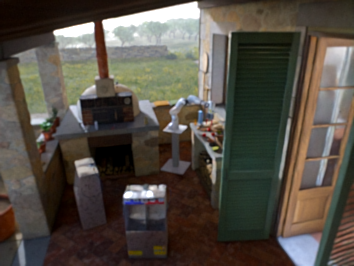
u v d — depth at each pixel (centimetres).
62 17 59.0
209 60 510.8
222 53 497.8
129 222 307.2
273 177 296.6
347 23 197.4
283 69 251.0
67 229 352.2
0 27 56.8
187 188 439.5
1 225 319.1
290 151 289.2
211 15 475.6
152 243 300.3
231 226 322.1
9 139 282.5
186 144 594.4
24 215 321.0
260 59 246.6
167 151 563.6
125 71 1413.7
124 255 313.1
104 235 342.6
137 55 1940.7
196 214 380.3
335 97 291.1
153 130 441.2
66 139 417.3
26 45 338.7
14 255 312.0
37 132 521.8
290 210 318.3
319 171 326.0
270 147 282.3
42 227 333.2
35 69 1507.8
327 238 139.7
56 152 416.6
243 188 301.7
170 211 386.9
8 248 321.5
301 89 262.2
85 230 350.7
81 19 108.4
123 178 467.7
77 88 1074.8
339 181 127.3
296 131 279.1
